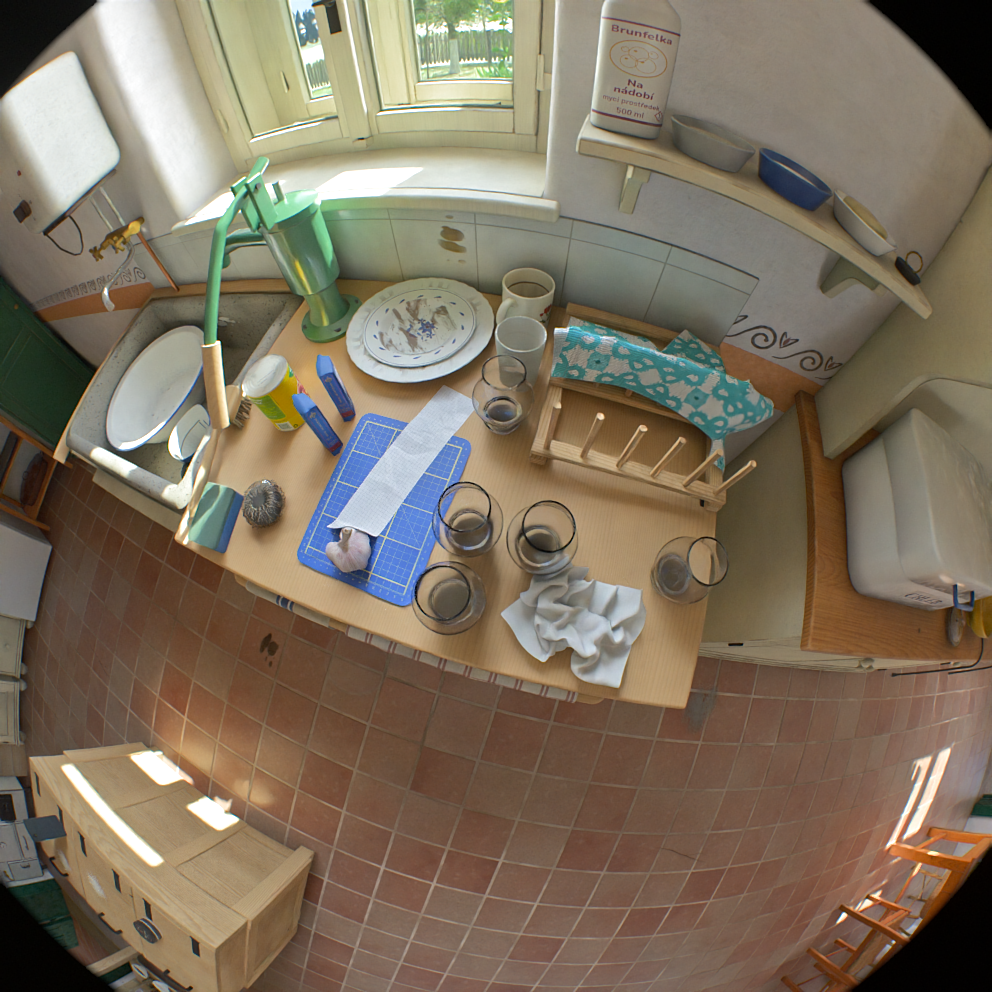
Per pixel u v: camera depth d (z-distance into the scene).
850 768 0.870
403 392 0.573
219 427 0.439
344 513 0.500
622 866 0.879
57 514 1.456
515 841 0.956
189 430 0.690
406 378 0.551
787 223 0.241
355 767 1.071
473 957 0.708
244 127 0.483
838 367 0.483
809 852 0.727
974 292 0.133
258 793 1.001
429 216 0.514
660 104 0.217
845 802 0.796
